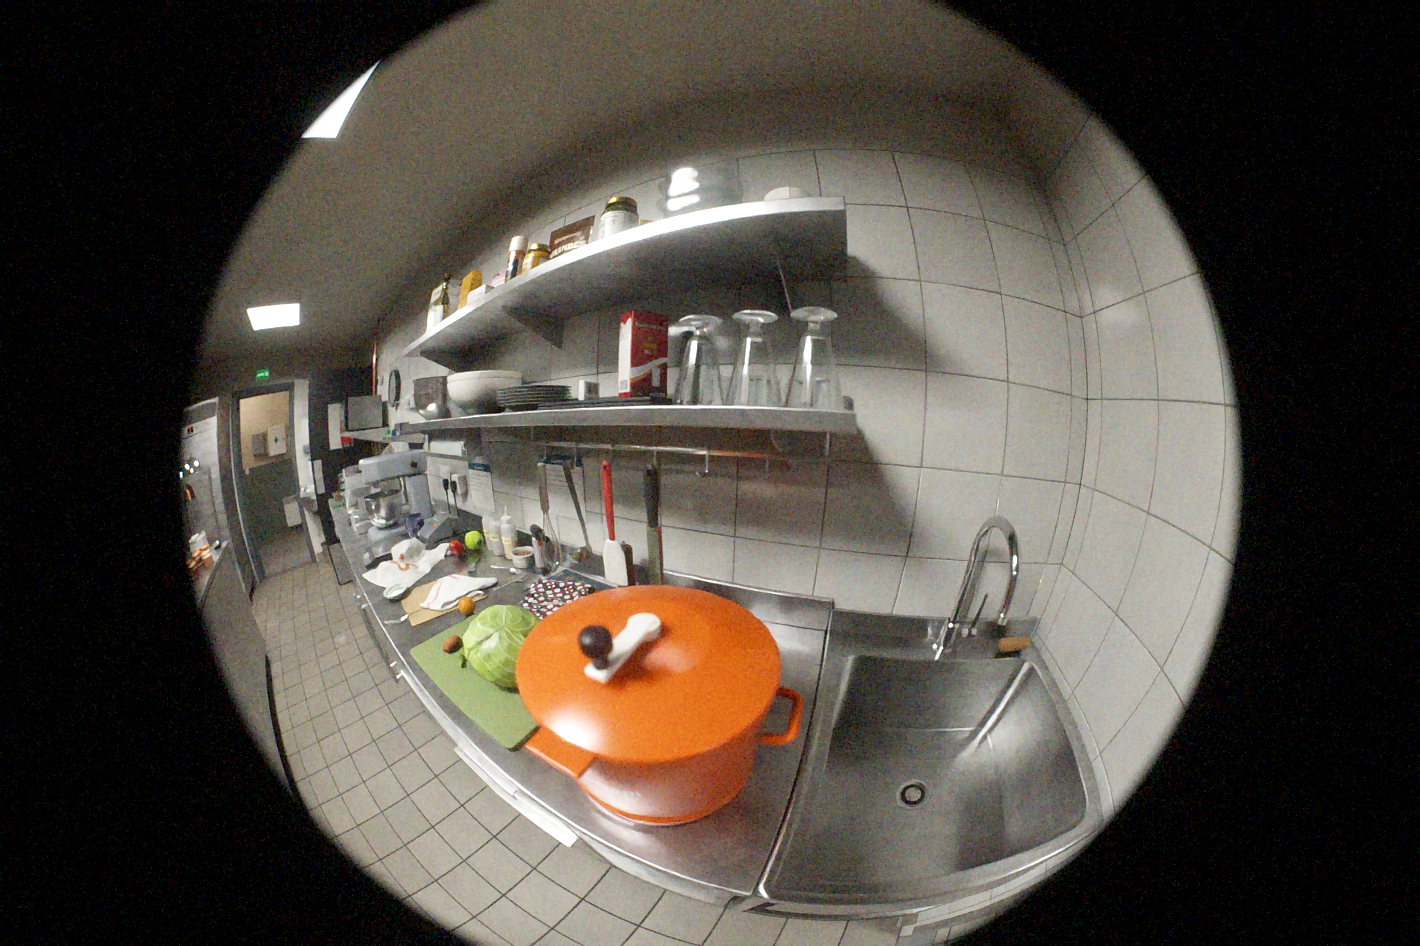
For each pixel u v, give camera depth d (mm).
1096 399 354
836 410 391
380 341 1791
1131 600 188
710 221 398
